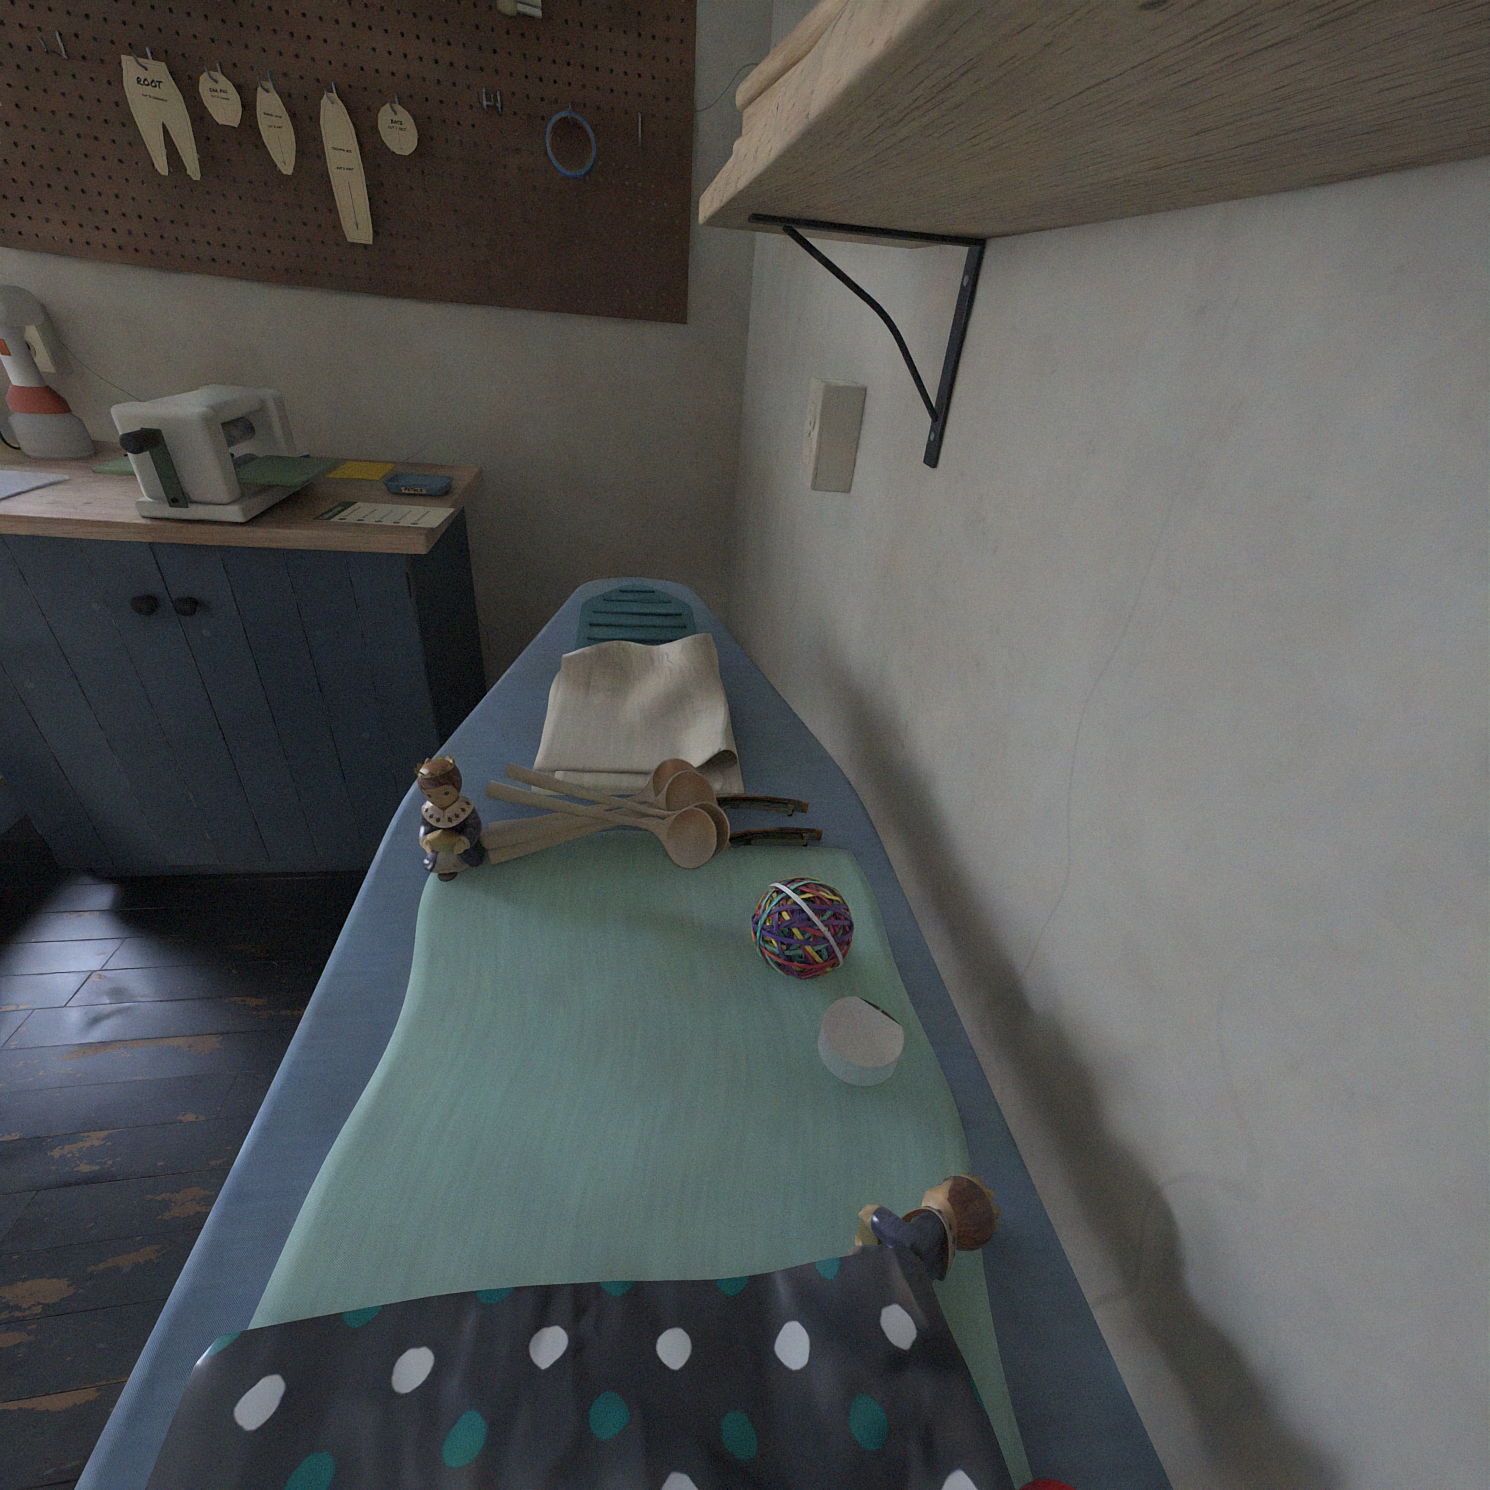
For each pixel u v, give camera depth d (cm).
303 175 133.6
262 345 148.5
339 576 124.6
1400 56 15.1
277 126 127.6
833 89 20.6
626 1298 28.7
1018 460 47.6
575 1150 33.7
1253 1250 29.9
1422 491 23.6
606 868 50.2
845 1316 26.7
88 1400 90.5
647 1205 32.0
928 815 62.2
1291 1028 28.0
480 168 135.7
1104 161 25.2
